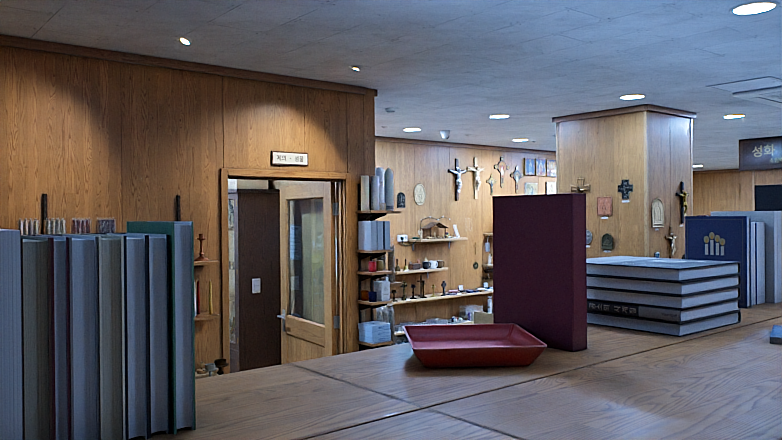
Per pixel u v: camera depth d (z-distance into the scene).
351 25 3.253
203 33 3.373
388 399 0.738
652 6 3.000
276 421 0.663
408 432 0.626
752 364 0.893
